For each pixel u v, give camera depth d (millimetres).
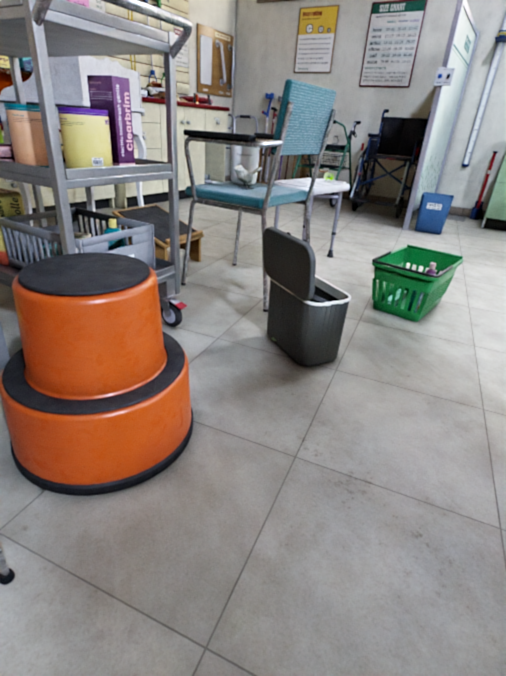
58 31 958
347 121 4476
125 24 1013
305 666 600
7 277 1282
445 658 620
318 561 747
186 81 4294
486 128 3861
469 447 1051
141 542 758
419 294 1667
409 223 3435
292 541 780
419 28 3833
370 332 1622
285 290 1341
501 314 1880
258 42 4655
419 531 817
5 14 866
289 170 5034
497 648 637
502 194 3526
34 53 862
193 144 3930
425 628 657
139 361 834
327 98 1602
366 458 992
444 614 678
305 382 1272
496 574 746
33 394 800
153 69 3891
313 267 1152
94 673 576
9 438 976
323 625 651
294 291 1269
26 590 670
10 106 1058
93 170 1057
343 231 3236
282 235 1246
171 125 1242
